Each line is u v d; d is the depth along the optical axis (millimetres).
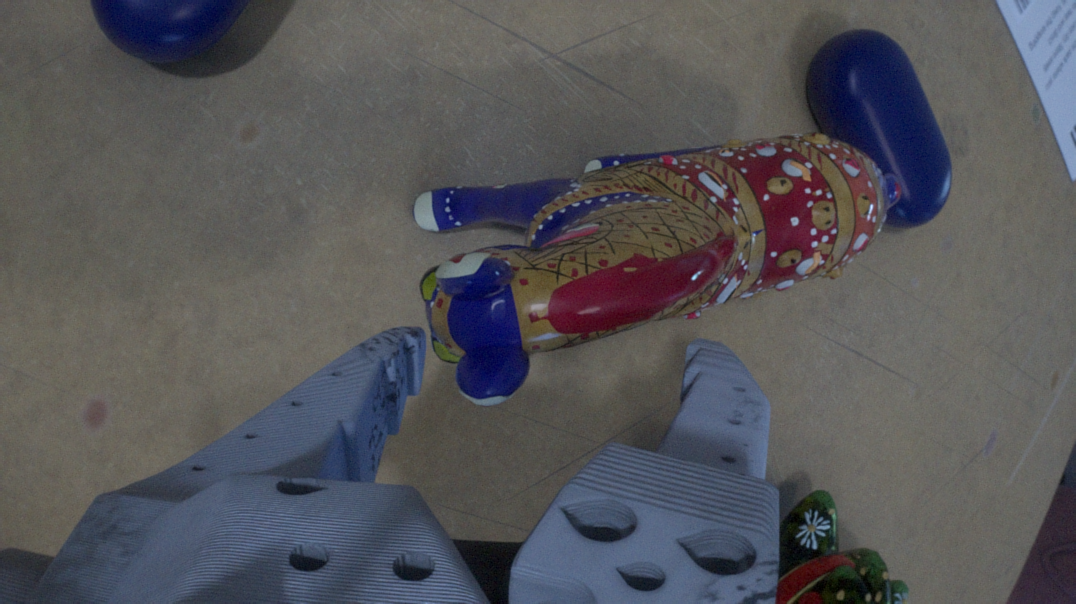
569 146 214
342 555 57
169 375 184
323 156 192
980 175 276
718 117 230
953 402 283
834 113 226
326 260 195
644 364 229
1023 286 294
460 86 202
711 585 55
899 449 273
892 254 261
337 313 197
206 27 158
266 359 192
